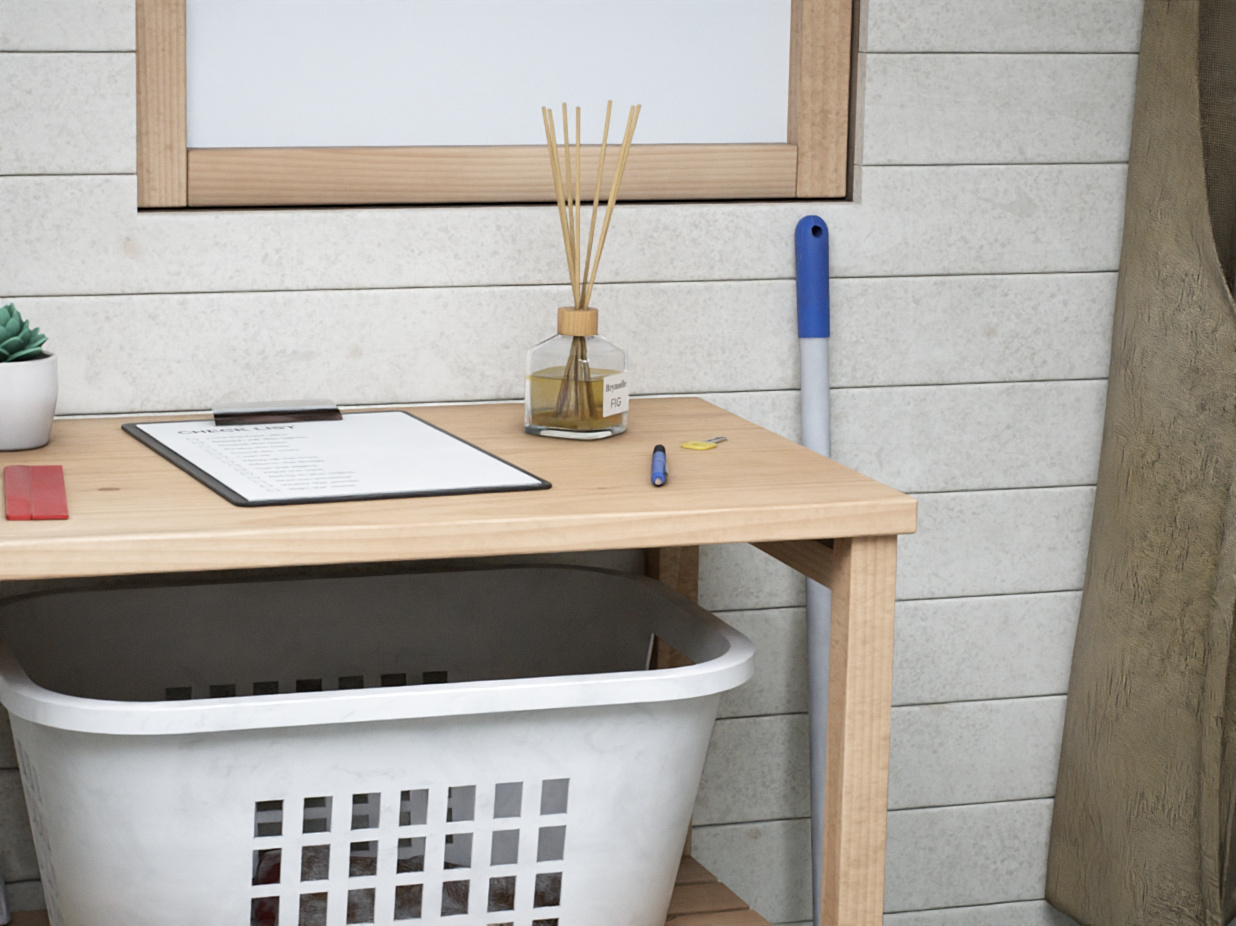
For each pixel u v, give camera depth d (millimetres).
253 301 2509
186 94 2495
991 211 2701
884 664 2259
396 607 2534
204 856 2189
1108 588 2708
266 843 2201
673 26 2641
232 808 2184
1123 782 2720
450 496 2207
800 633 2714
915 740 2768
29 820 2526
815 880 2659
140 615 2469
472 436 2435
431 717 2209
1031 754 2808
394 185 2559
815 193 2678
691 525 2181
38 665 2428
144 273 2477
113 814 2175
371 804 2532
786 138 2691
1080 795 2757
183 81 2490
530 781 2251
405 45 2570
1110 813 2731
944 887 2804
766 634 2704
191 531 2076
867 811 2276
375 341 2547
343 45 2554
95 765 2164
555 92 2618
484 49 2592
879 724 2266
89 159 2448
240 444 2357
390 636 2533
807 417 2637
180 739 2154
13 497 2151
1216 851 2655
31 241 2445
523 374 2592
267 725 2151
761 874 2743
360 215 2525
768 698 2715
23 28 2414
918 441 2717
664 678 2239
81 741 2161
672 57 2645
